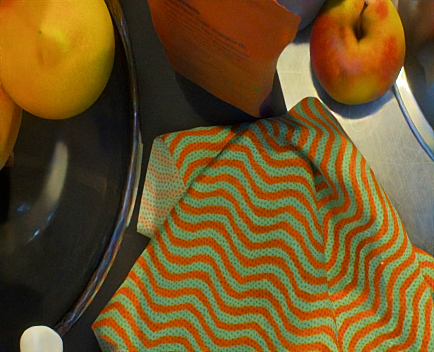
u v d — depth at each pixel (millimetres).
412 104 433
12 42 299
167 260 405
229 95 352
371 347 403
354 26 390
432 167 432
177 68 378
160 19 290
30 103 312
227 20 257
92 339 418
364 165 394
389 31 382
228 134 411
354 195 386
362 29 390
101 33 314
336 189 392
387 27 383
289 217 397
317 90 435
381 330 400
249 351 405
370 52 382
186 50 312
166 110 430
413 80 429
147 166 427
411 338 391
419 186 431
